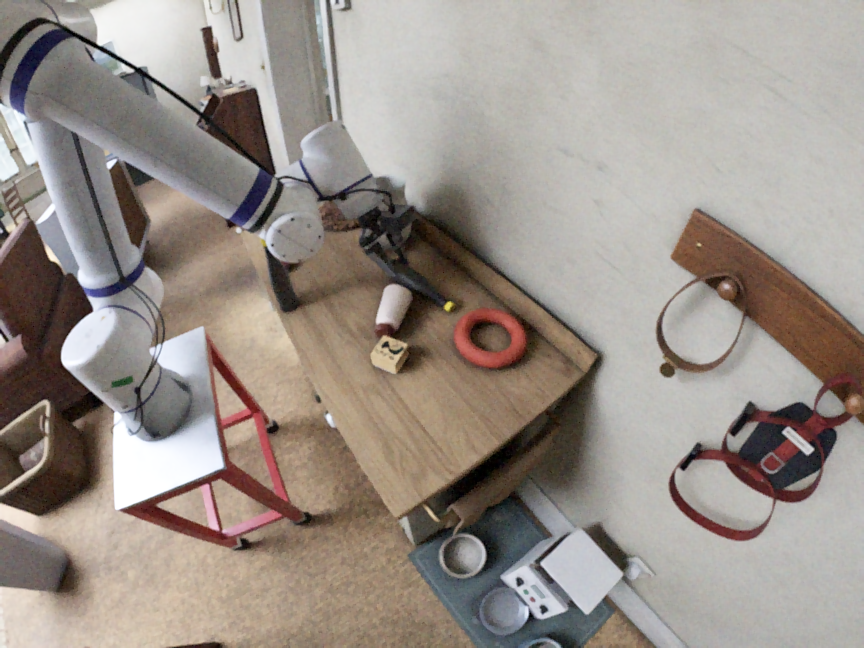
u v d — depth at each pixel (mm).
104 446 1208
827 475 253
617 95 354
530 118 492
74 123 256
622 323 528
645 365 516
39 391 1026
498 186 636
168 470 583
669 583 621
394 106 786
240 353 1633
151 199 3126
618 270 492
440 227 882
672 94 293
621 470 664
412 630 854
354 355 643
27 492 811
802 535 291
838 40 109
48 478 877
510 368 623
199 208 2811
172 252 2308
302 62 1559
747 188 271
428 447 520
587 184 469
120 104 279
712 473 448
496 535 1075
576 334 636
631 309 500
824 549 252
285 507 898
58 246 1406
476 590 943
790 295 258
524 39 413
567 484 886
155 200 3088
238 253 2244
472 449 517
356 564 1006
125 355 515
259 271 823
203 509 1089
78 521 935
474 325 677
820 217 207
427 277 799
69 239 438
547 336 662
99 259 491
